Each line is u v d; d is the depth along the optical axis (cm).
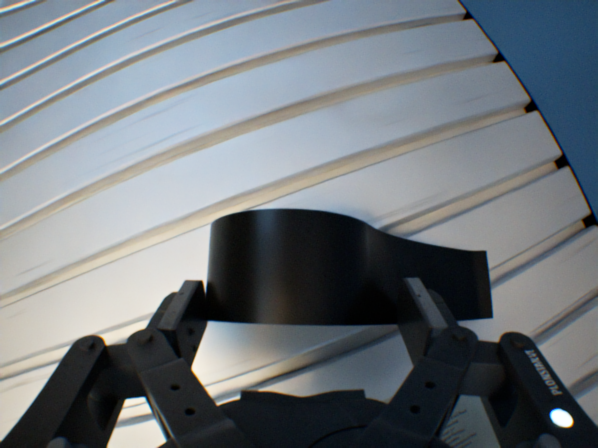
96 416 9.1
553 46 17.6
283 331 18.0
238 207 20.9
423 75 23.2
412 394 7.4
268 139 20.6
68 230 19.4
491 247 18.9
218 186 19.9
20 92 22.3
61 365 8.5
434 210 20.2
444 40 22.7
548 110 20.4
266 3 23.6
